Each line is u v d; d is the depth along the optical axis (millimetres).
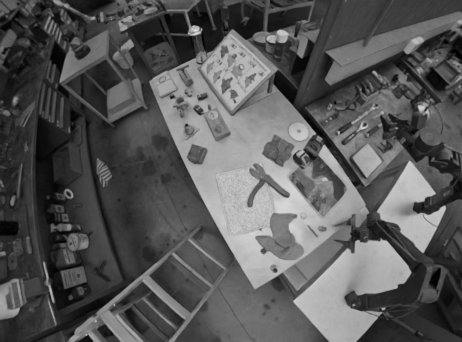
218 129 857
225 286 1353
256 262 682
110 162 1795
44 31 1584
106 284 1195
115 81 2262
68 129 1462
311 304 586
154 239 1505
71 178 1504
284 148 835
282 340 1151
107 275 1225
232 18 2688
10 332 472
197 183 808
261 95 963
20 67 1357
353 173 859
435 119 1875
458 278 886
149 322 831
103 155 1831
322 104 987
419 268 313
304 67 960
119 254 1448
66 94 1943
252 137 879
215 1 2567
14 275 587
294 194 776
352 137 880
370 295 461
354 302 507
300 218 738
